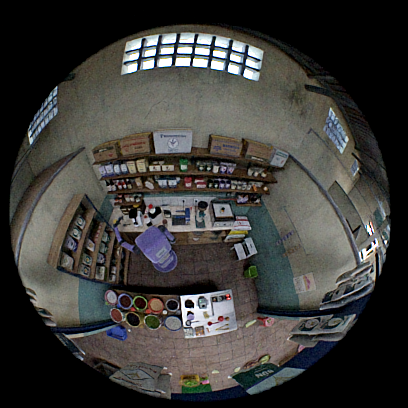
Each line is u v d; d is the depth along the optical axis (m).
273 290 1.542
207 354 1.045
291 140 1.232
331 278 0.539
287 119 0.959
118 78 0.391
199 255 2.555
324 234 0.797
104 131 0.899
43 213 0.378
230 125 1.147
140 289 1.869
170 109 0.926
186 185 1.606
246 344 1.174
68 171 0.737
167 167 1.353
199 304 1.205
